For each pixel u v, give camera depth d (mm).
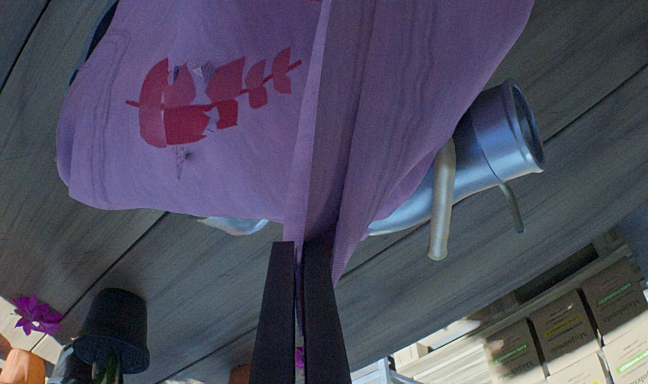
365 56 119
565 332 1718
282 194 160
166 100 129
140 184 152
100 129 155
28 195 401
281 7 142
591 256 1899
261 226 317
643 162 429
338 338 60
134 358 472
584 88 366
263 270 489
